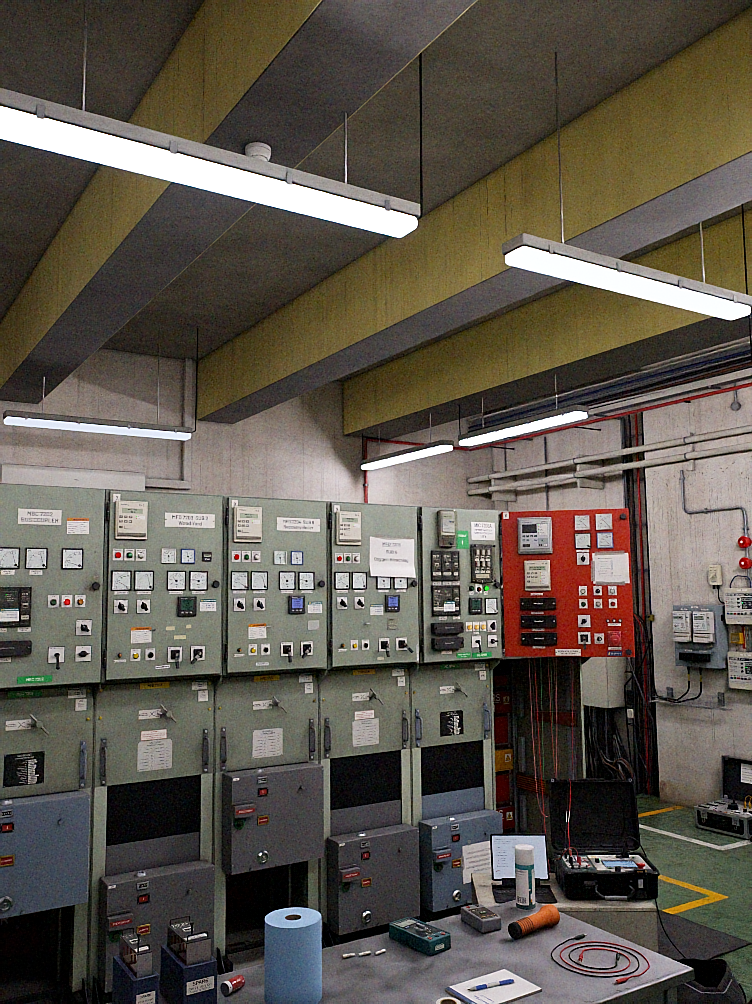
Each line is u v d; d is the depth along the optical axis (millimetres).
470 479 10416
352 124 4396
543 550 5367
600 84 4072
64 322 5588
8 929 4532
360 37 2765
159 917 4123
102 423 7103
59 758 4081
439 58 3862
